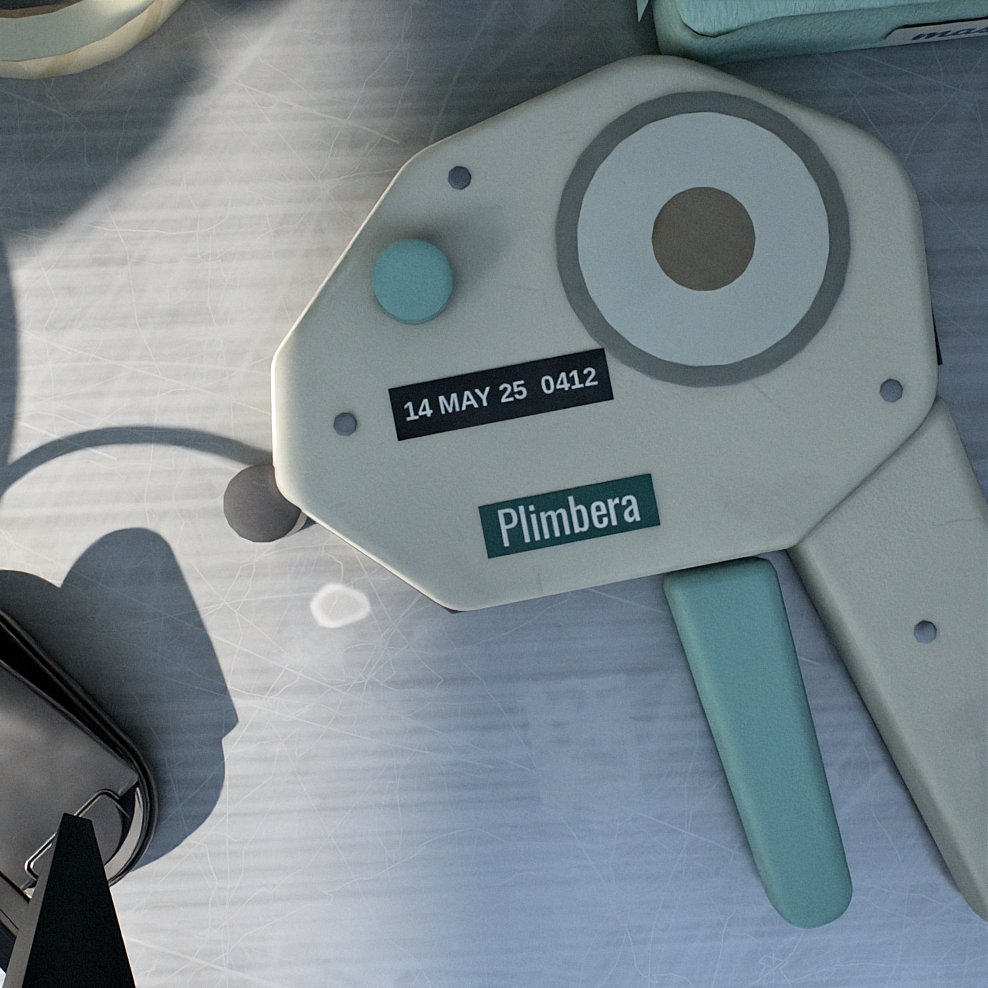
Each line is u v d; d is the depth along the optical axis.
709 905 0.470
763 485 0.436
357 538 0.433
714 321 0.435
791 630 0.472
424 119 0.470
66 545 0.465
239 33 0.469
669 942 0.470
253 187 0.468
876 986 0.472
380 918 0.467
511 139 0.435
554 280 0.435
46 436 0.465
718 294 0.435
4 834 0.438
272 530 0.434
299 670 0.467
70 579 0.465
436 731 0.468
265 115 0.469
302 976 0.466
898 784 0.473
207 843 0.465
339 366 0.433
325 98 0.469
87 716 0.452
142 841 0.453
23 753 0.435
